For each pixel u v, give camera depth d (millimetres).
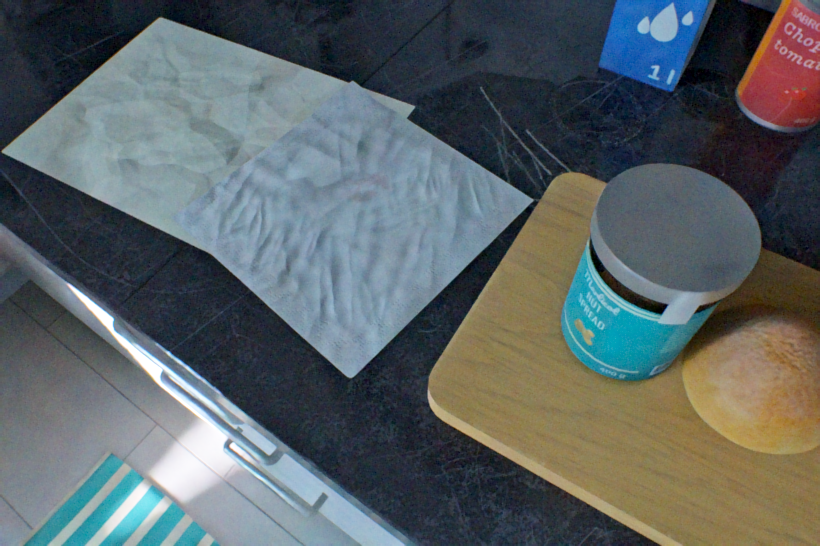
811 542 330
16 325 1473
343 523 1000
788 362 331
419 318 433
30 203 500
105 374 1397
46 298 1512
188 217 485
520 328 406
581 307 350
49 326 1469
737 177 495
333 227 476
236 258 463
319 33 609
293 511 1225
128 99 564
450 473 374
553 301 417
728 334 350
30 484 1265
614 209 308
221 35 612
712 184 315
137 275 459
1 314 1491
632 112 538
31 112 560
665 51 525
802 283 419
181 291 450
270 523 1214
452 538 354
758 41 587
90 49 607
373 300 441
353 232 474
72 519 1220
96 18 635
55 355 1427
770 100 507
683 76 562
